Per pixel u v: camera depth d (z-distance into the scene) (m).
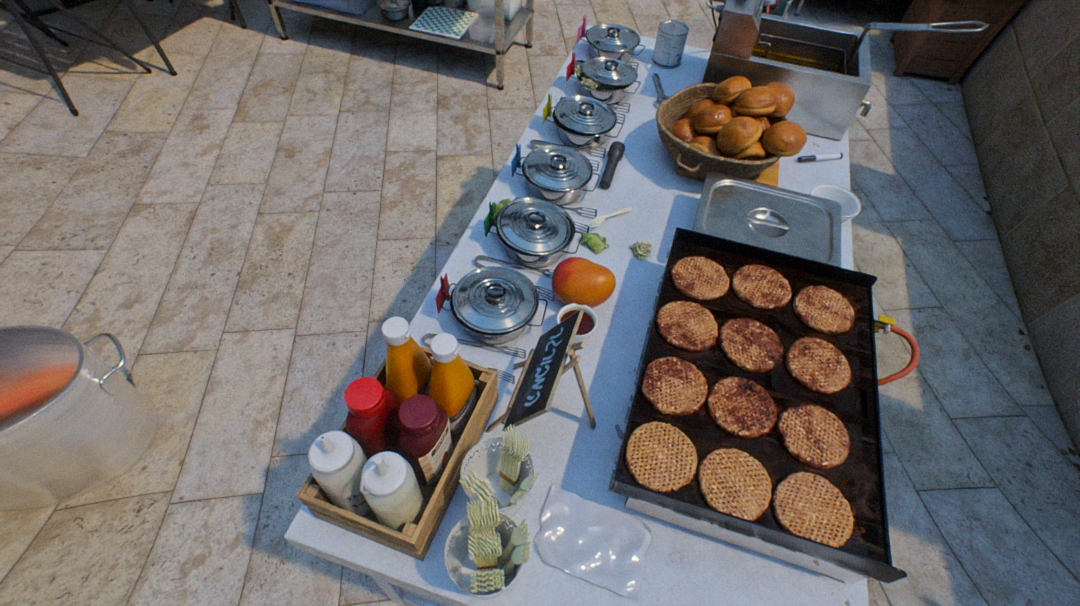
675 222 1.434
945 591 1.721
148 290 2.225
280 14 3.348
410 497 0.823
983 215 2.800
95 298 2.189
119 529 1.692
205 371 2.018
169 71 3.122
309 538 0.917
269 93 3.098
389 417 0.902
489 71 3.369
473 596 0.879
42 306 2.156
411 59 3.401
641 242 1.360
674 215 1.450
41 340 1.689
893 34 3.852
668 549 0.940
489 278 1.179
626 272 1.318
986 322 2.374
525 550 0.772
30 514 1.725
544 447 1.037
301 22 3.599
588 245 1.351
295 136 2.878
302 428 1.905
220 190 2.600
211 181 2.634
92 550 1.663
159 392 1.958
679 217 1.446
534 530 0.945
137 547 1.664
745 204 1.350
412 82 3.247
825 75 1.562
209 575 1.622
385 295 2.277
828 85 1.579
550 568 0.911
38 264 2.276
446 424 0.900
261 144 2.822
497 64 3.130
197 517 1.714
